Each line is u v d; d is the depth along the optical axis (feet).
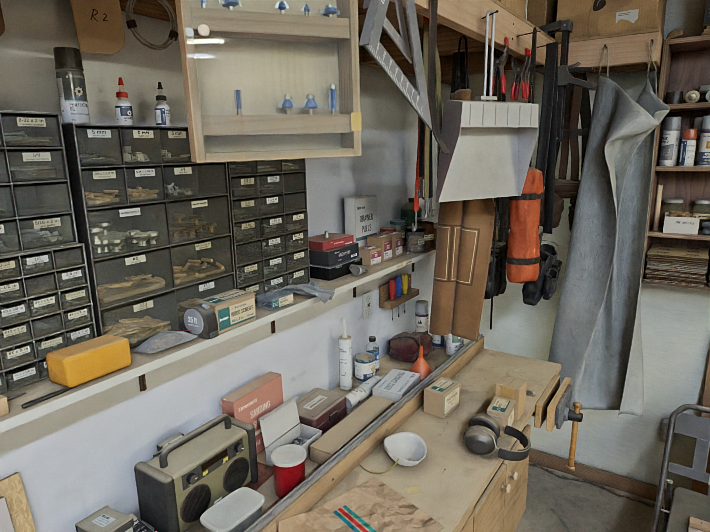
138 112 4.099
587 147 6.920
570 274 7.371
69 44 3.607
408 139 7.869
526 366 7.231
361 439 5.098
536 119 4.805
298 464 4.516
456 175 4.808
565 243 8.665
